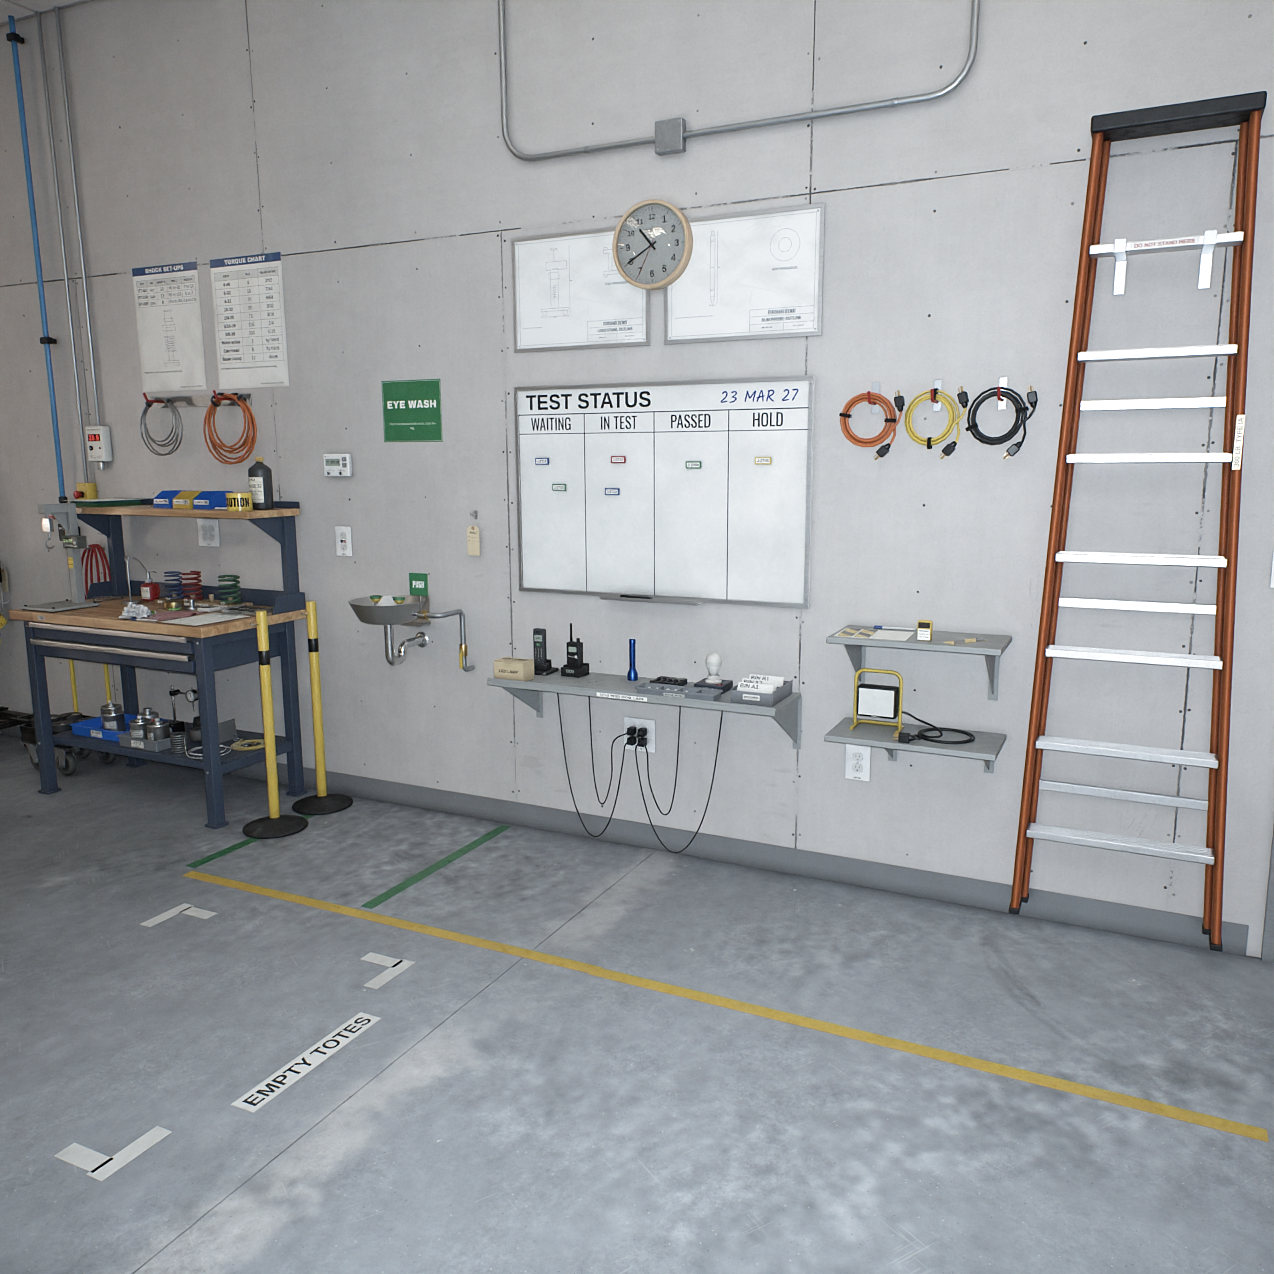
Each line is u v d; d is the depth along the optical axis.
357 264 4.292
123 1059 2.700
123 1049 2.745
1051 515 3.141
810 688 3.707
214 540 4.892
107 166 4.825
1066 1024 2.835
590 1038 2.774
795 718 3.718
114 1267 2.014
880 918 3.478
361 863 3.972
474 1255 2.031
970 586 3.409
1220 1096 2.523
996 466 3.316
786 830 3.833
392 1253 2.039
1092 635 3.269
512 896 3.665
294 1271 1.997
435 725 4.487
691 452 3.755
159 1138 2.387
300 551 4.674
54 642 4.604
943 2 3.181
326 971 3.144
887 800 3.645
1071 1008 2.916
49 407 5.262
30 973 3.153
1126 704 3.257
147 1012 2.925
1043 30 3.076
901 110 3.280
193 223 4.650
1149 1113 2.458
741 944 3.298
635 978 3.087
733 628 3.802
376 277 4.260
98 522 5.011
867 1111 2.464
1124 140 3.028
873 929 3.398
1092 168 2.956
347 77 4.172
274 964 3.191
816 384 3.530
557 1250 2.042
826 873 3.785
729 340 3.634
